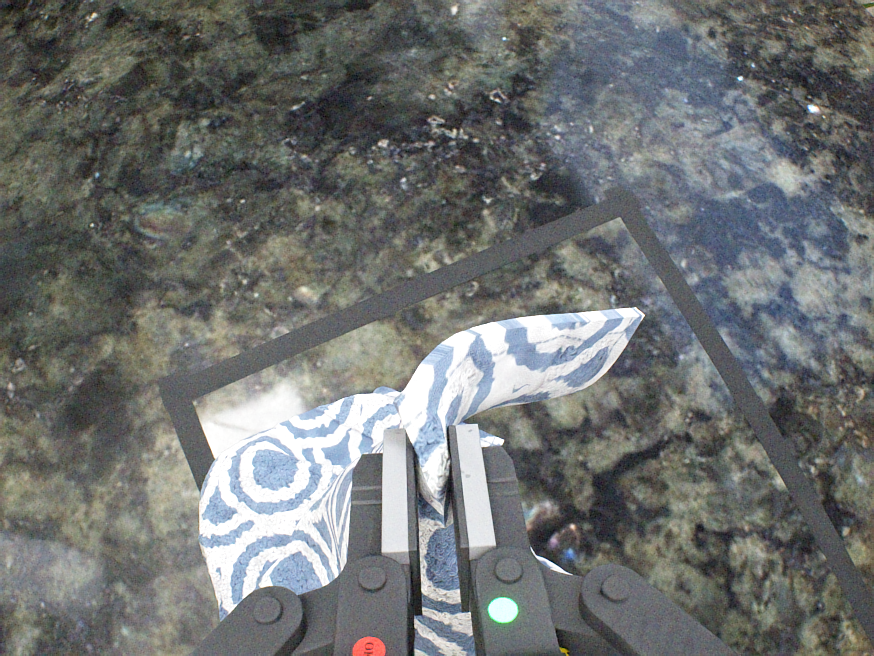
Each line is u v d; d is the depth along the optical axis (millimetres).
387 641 105
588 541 390
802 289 456
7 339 422
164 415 408
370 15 536
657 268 457
